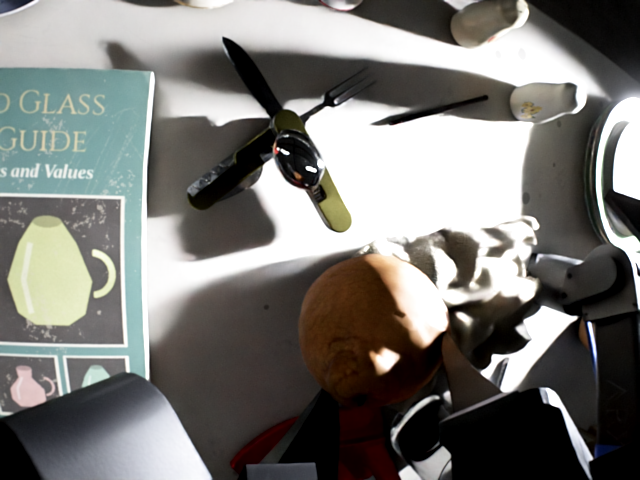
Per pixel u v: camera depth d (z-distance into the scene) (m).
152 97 0.280
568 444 0.071
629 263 0.316
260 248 0.325
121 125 0.253
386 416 0.391
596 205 0.432
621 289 0.318
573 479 0.070
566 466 0.068
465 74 0.375
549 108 0.358
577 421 0.527
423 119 0.364
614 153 0.443
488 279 0.362
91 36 0.258
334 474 0.163
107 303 0.263
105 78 0.244
